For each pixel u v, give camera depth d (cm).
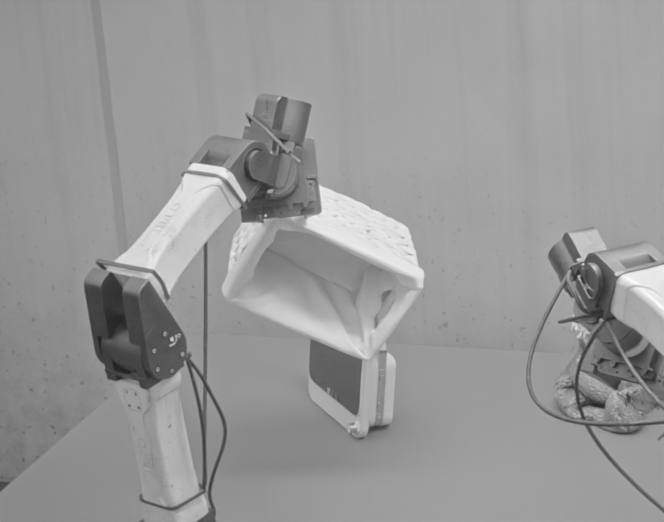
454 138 348.6
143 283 201.6
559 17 335.4
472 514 247.5
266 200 231.4
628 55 333.0
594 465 259.8
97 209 380.0
